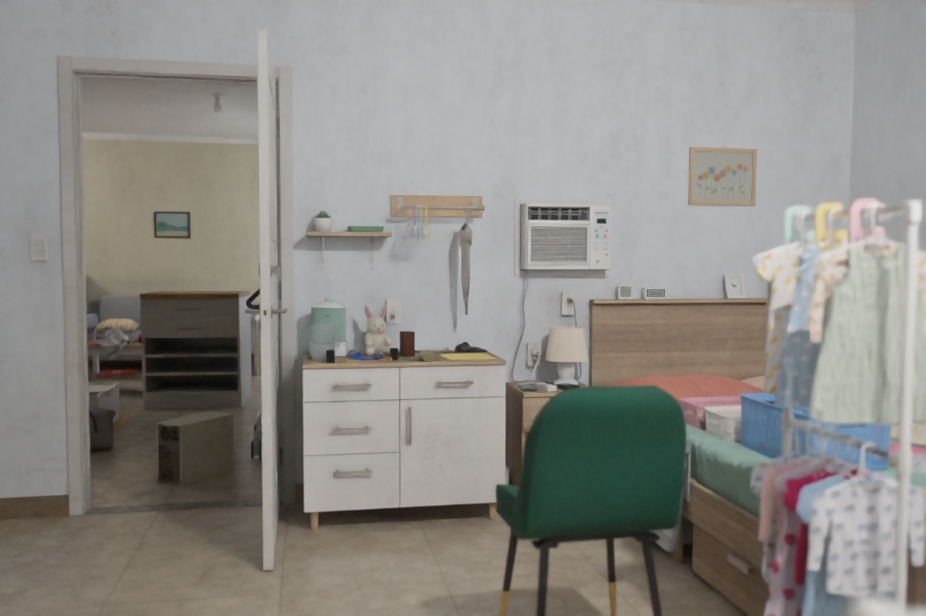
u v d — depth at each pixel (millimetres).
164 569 3260
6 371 3855
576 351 4085
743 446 3158
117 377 7473
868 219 4446
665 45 4357
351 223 4109
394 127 4121
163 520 3871
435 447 3751
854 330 1934
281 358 4083
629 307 4344
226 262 9744
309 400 3635
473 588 3077
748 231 4505
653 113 4366
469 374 3761
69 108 3830
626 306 4341
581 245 4218
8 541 3582
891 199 4271
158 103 7566
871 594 2051
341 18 4043
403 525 3804
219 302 6714
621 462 2245
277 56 3998
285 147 4018
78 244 3883
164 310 6669
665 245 4421
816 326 1940
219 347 7262
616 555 3425
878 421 1955
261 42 3115
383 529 3747
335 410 3658
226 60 3956
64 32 3818
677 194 4417
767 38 4461
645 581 3149
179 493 4319
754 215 4506
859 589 1981
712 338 4441
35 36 3797
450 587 3086
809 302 2081
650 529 2361
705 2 4375
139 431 5872
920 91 4065
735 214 4485
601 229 4224
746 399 3115
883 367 1950
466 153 4195
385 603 2941
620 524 2303
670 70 4370
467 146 4194
